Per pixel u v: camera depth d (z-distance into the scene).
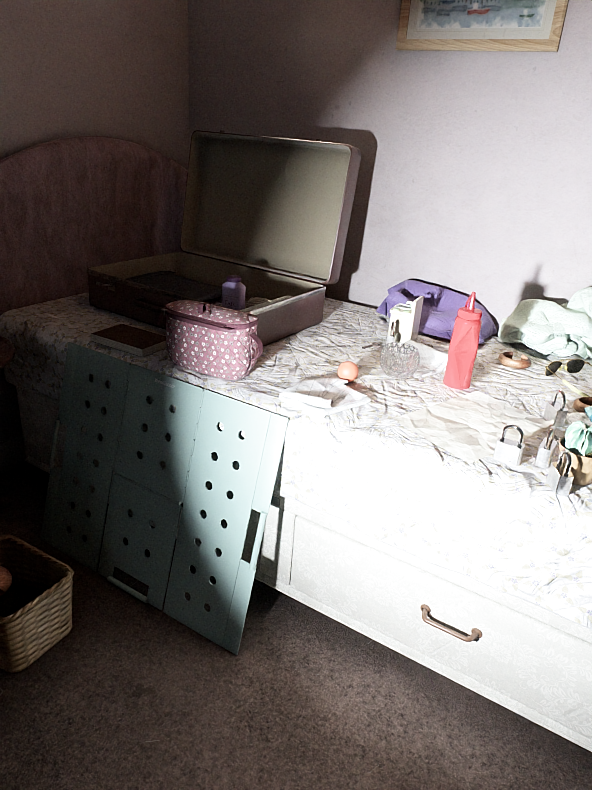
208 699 1.263
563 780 1.157
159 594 1.475
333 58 1.898
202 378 1.406
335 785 1.118
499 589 1.124
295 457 1.282
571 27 1.546
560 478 1.031
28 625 1.264
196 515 1.402
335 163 1.796
